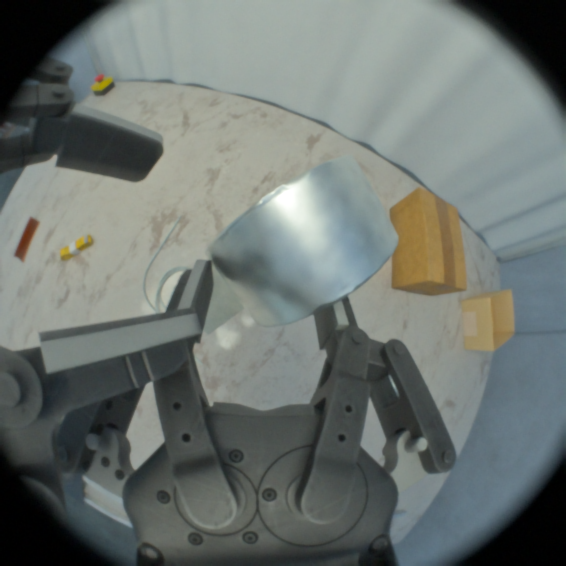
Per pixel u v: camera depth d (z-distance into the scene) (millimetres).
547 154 183
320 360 397
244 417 52
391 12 142
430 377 444
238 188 422
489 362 512
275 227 74
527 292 787
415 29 153
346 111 437
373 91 345
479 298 441
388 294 452
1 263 244
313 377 389
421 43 179
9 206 264
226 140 437
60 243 316
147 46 290
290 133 477
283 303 87
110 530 585
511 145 251
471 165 386
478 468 911
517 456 628
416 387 63
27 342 253
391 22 164
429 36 155
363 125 458
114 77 398
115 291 337
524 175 289
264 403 362
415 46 192
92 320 316
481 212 503
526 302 860
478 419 1258
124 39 237
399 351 73
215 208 405
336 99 424
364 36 226
